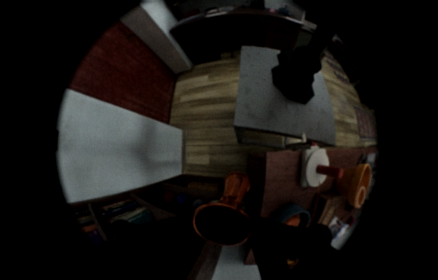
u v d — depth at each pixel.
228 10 0.327
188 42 0.737
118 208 0.239
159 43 0.580
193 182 0.947
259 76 0.318
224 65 1.098
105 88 0.326
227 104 1.051
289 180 0.222
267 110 0.306
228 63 1.088
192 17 0.406
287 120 0.288
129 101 0.604
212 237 0.060
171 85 1.175
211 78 1.122
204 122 1.095
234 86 1.047
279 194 0.226
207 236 0.060
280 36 0.490
